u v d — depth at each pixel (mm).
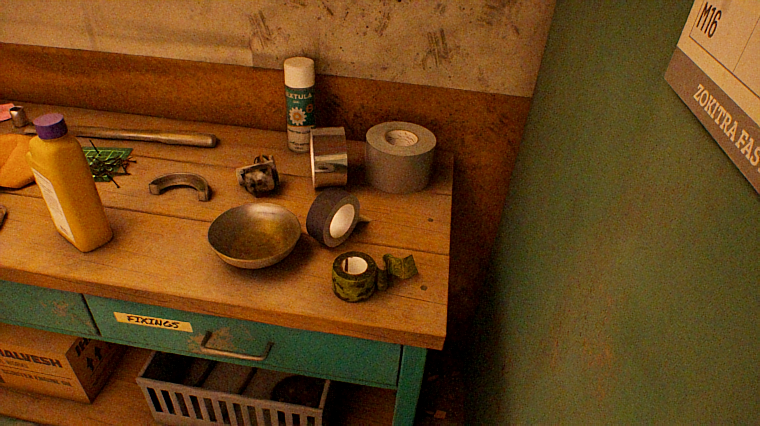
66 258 816
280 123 1201
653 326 417
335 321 753
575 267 641
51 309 884
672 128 429
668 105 442
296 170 1066
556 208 767
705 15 378
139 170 1034
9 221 882
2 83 1246
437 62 1056
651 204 451
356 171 1076
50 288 847
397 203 991
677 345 376
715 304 336
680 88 405
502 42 1011
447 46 1032
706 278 350
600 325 532
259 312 766
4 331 1228
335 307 767
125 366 1422
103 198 951
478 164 1190
